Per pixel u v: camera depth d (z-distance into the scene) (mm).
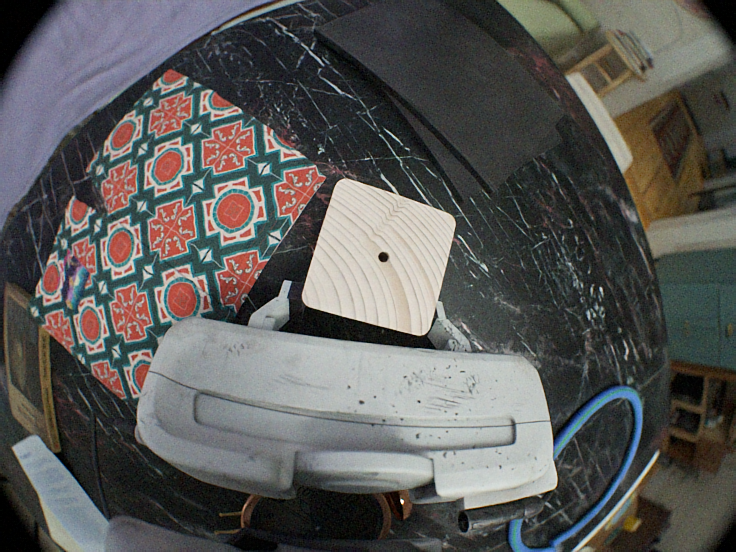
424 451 101
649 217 1364
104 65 123
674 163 1570
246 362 114
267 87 202
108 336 170
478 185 228
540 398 128
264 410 102
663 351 314
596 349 269
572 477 268
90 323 166
